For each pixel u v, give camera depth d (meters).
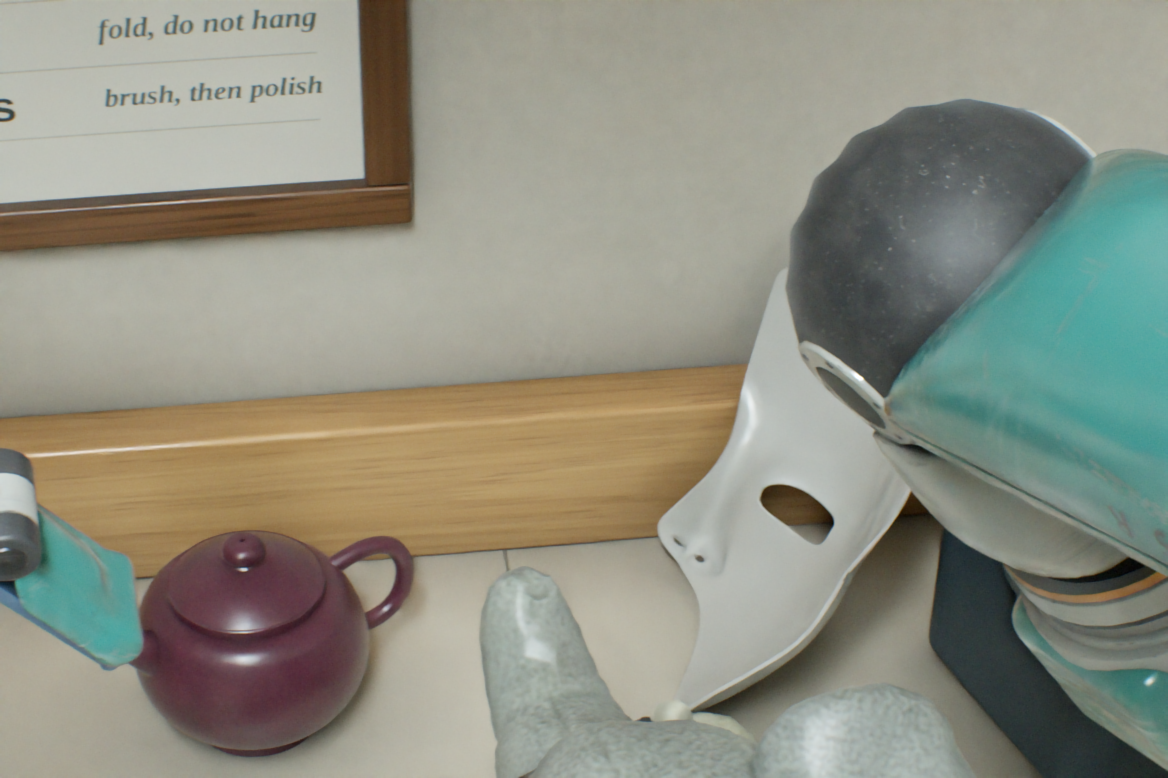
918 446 0.507
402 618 0.995
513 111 0.942
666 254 0.992
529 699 0.721
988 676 0.937
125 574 0.543
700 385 1.013
